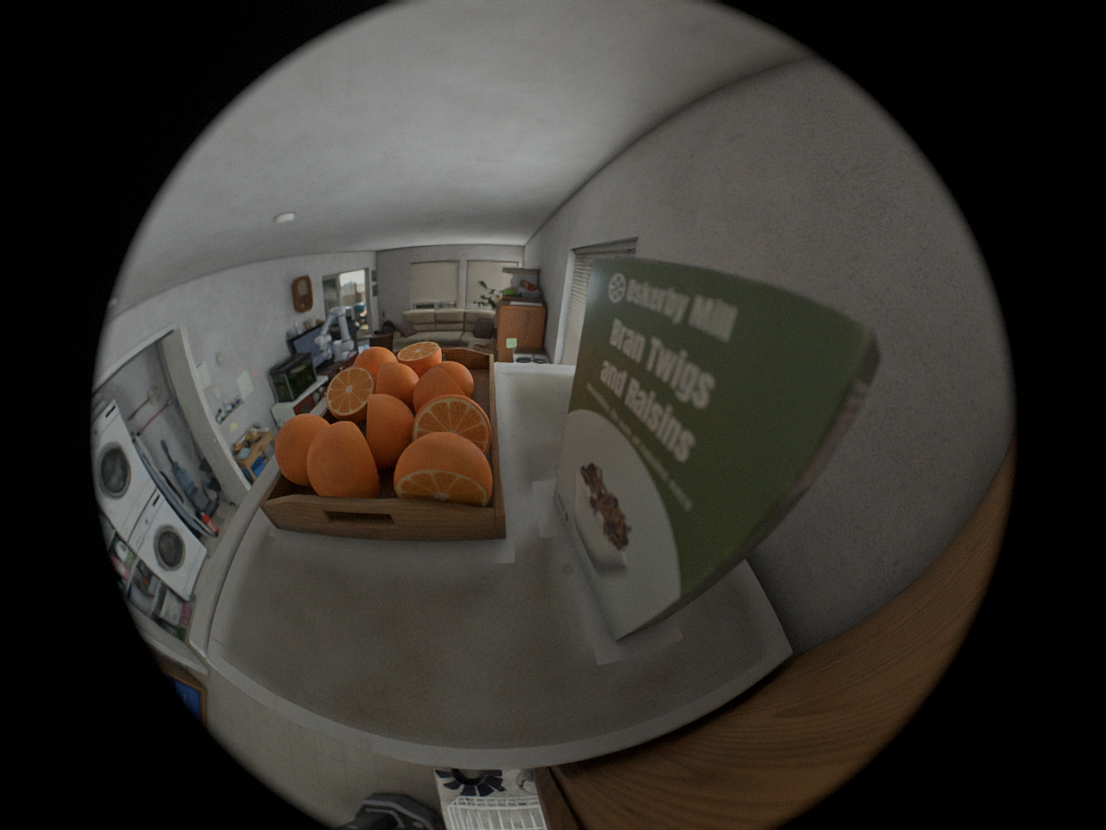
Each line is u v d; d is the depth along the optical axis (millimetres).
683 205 366
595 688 145
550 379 623
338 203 810
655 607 134
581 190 988
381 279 4641
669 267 108
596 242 857
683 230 388
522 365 680
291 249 1506
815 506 193
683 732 106
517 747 94
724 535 92
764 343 70
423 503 218
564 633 188
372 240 2591
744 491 84
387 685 115
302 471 220
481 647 168
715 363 94
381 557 218
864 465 136
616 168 601
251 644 72
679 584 116
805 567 187
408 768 405
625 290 146
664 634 187
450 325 5329
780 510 80
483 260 4970
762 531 89
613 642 182
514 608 204
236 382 1423
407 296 5043
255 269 1283
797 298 54
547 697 136
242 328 1371
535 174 861
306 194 515
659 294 119
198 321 693
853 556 128
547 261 1965
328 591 166
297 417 231
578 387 229
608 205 711
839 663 58
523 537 272
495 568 237
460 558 239
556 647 176
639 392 147
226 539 142
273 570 152
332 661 111
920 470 68
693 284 96
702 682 139
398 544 236
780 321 62
